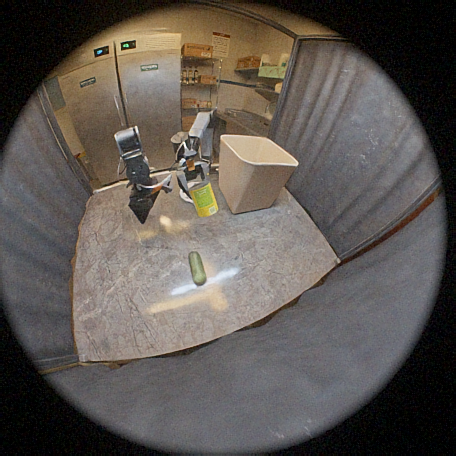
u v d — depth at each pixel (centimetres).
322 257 62.5
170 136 158.0
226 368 17.4
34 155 21.7
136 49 51.7
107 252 52.2
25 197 20.3
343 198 55.5
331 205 63.6
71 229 48.6
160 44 56.1
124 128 121.7
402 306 6.3
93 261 48.4
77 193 58.1
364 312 12.4
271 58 95.4
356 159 41.2
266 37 74.4
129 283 46.6
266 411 5.4
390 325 6.2
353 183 47.4
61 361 14.8
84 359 22.9
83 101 68.9
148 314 41.3
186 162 41.9
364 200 43.5
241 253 60.1
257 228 68.9
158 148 165.6
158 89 100.5
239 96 183.2
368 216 43.2
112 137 122.7
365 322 10.6
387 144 24.5
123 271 48.9
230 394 9.8
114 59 50.5
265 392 8.1
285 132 76.6
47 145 28.6
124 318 38.5
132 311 40.7
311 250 64.5
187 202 74.3
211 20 56.8
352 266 40.9
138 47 50.6
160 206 70.9
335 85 30.9
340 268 51.5
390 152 24.1
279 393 7.2
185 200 72.2
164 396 11.9
